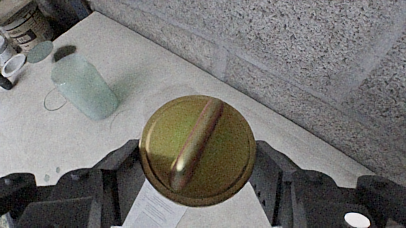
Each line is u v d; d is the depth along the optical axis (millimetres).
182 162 70
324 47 247
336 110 309
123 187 69
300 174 59
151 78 478
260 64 347
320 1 209
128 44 542
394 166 298
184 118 90
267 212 72
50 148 403
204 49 423
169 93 453
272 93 385
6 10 465
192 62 495
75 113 442
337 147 369
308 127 386
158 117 92
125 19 556
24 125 435
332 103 303
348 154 361
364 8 182
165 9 406
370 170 342
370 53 210
